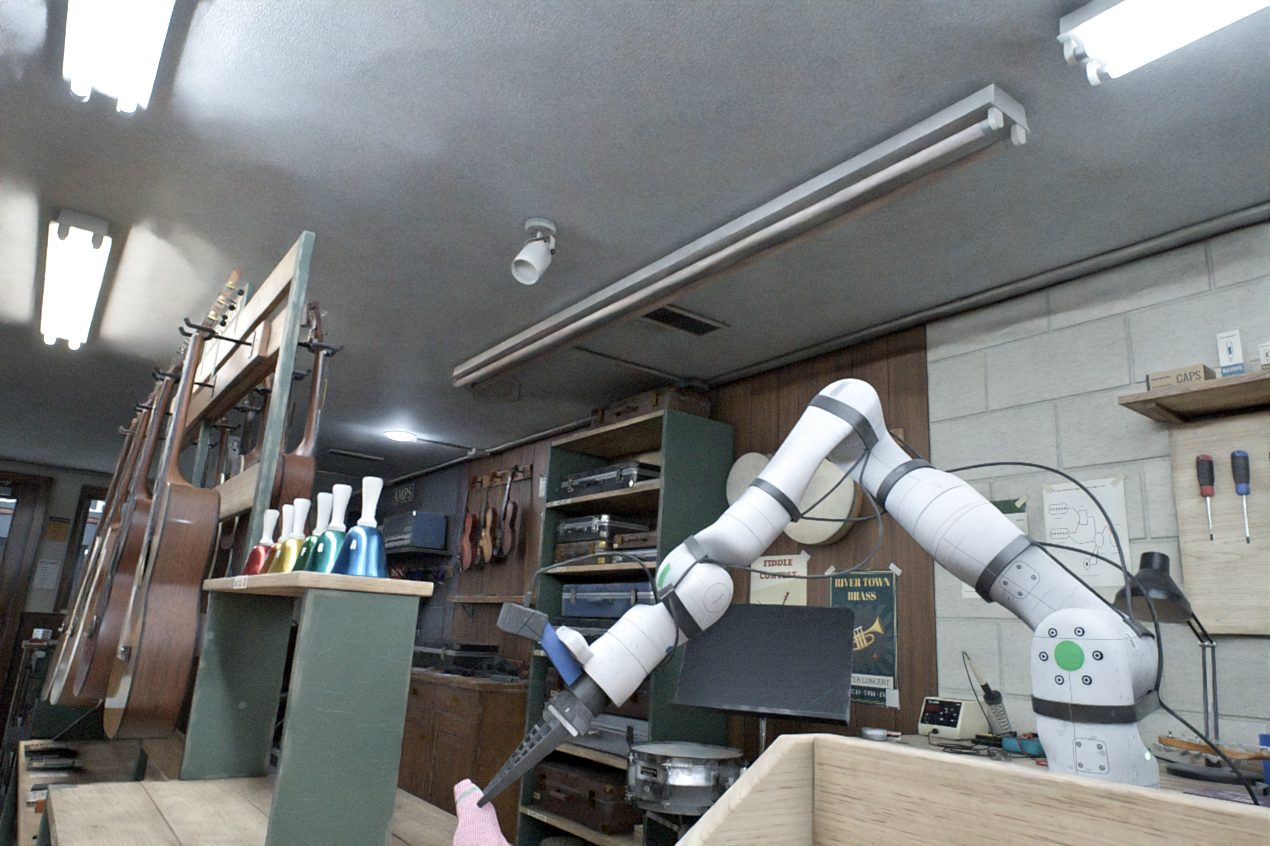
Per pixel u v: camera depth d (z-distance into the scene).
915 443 2.644
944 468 2.540
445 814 1.234
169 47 1.595
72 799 1.188
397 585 1.025
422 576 5.507
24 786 2.057
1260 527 1.830
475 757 3.476
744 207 2.056
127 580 1.918
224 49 1.591
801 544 2.952
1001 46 1.462
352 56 1.590
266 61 1.619
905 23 1.422
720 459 3.288
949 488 0.951
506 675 3.967
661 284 2.342
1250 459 1.870
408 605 1.033
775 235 2.012
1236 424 1.905
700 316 2.750
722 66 1.556
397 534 5.509
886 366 2.799
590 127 1.768
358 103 1.734
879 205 1.847
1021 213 2.007
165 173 2.060
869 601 2.668
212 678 1.410
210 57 1.617
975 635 2.355
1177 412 1.978
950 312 2.614
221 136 1.884
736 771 2.486
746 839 0.433
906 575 2.576
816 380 3.049
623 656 0.954
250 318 2.051
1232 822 0.309
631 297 2.456
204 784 1.343
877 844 0.427
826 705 2.217
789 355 3.057
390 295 2.748
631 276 2.474
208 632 1.418
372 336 3.157
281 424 1.610
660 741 2.757
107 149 1.967
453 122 1.779
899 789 0.423
